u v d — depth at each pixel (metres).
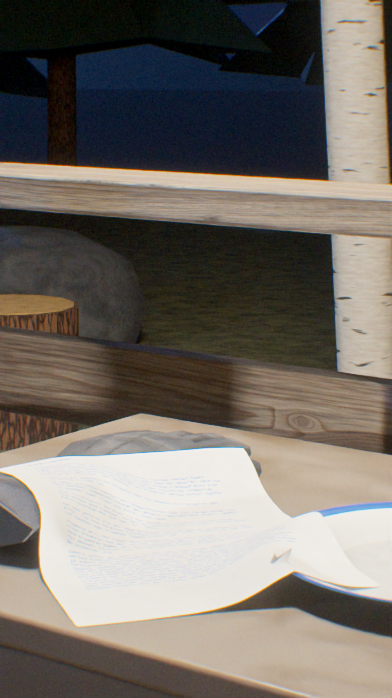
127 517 1.136
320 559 1.037
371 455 1.367
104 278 5.891
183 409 1.572
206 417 1.557
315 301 7.453
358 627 0.943
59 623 0.944
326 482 1.275
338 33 3.640
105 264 5.911
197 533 1.127
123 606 0.972
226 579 1.009
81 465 1.177
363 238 3.674
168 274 8.378
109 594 0.993
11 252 5.862
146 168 17.368
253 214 1.430
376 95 3.655
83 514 1.100
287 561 0.998
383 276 3.695
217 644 0.912
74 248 5.944
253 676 0.865
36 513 1.064
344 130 3.660
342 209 1.375
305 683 0.856
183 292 7.705
